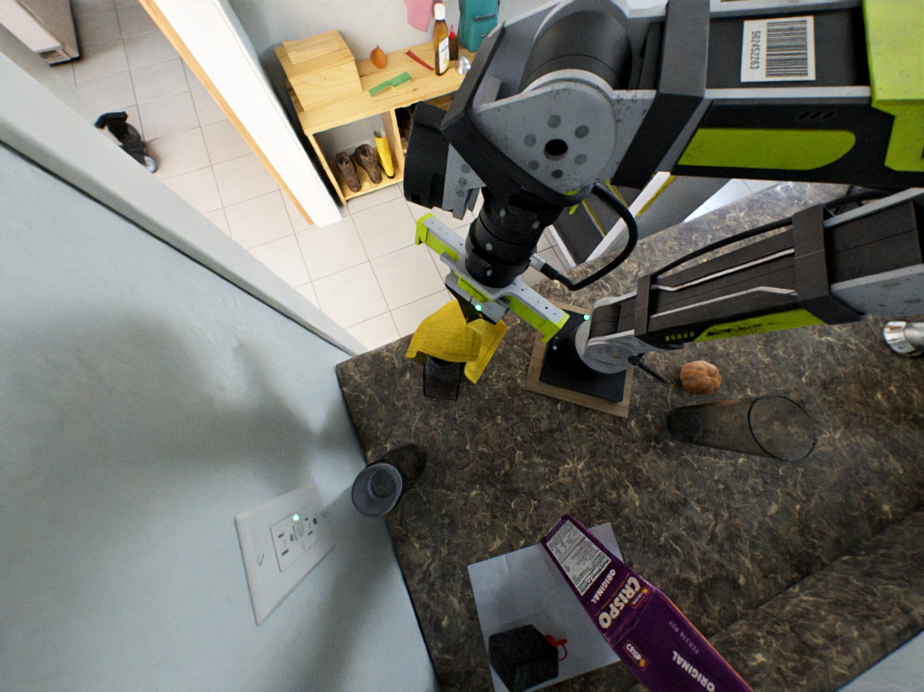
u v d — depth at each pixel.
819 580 0.423
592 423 0.492
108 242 0.191
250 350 0.294
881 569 0.403
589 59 0.120
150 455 0.162
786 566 0.442
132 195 0.209
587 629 0.416
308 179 1.355
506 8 1.414
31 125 0.161
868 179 0.120
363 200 1.692
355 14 1.217
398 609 0.375
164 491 0.161
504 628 0.414
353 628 0.272
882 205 0.179
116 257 0.192
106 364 0.160
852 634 0.351
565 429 0.489
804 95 0.105
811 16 0.118
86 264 0.172
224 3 0.957
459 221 1.667
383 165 1.612
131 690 0.119
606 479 0.469
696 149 0.126
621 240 1.260
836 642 0.350
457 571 0.431
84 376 0.148
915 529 0.435
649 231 1.296
